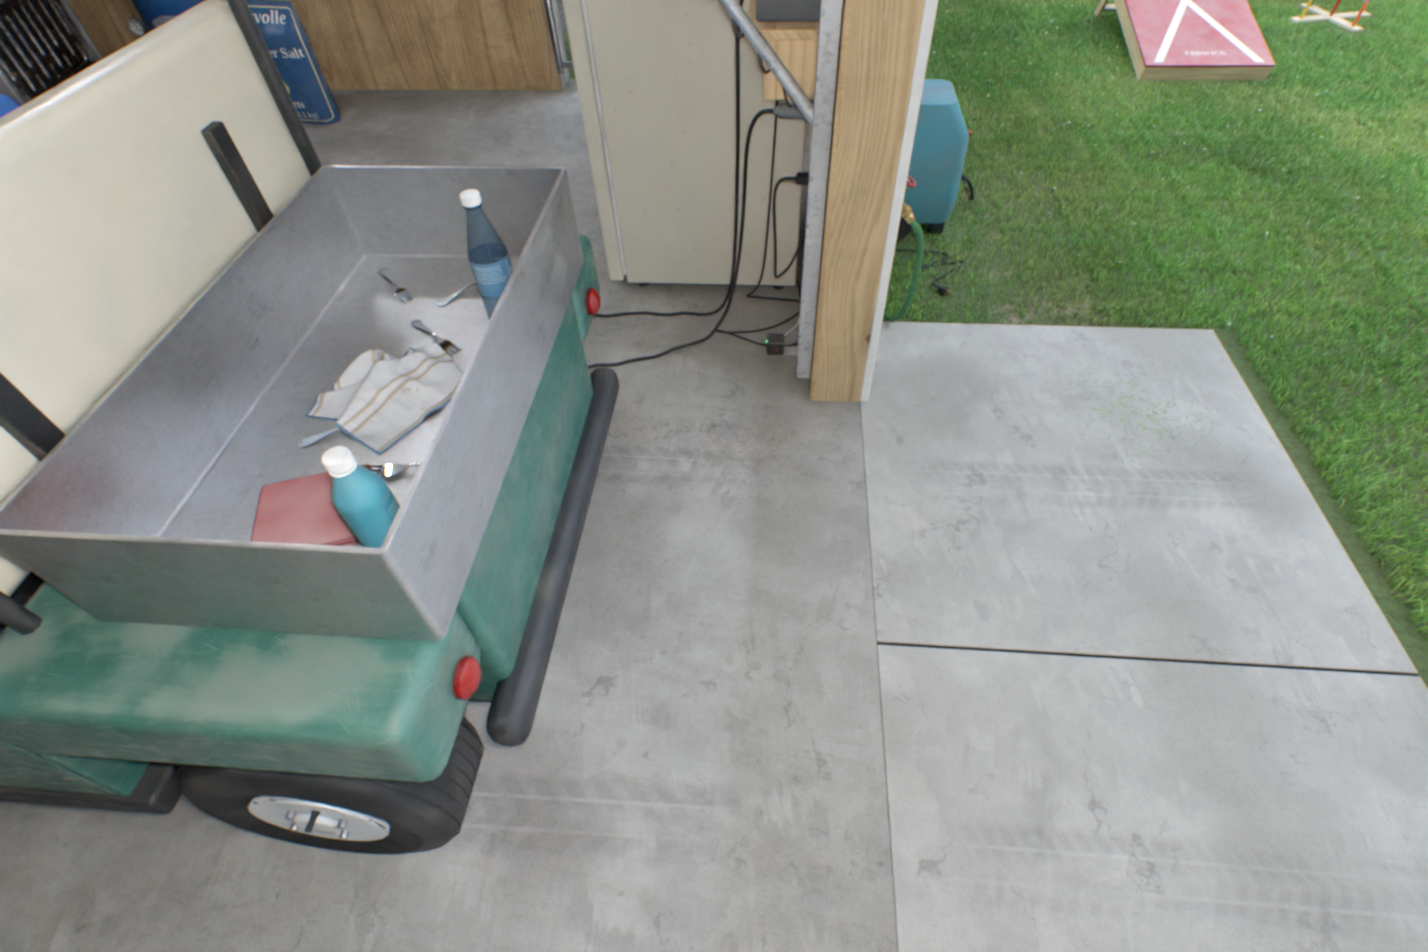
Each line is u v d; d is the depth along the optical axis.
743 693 1.542
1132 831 1.337
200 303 1.081
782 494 1.904
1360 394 2.081
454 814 1.186
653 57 1.953
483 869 1.331
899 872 1.304
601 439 1.564
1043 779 1.403
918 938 1.236
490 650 1.104
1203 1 3.740
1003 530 1.800
